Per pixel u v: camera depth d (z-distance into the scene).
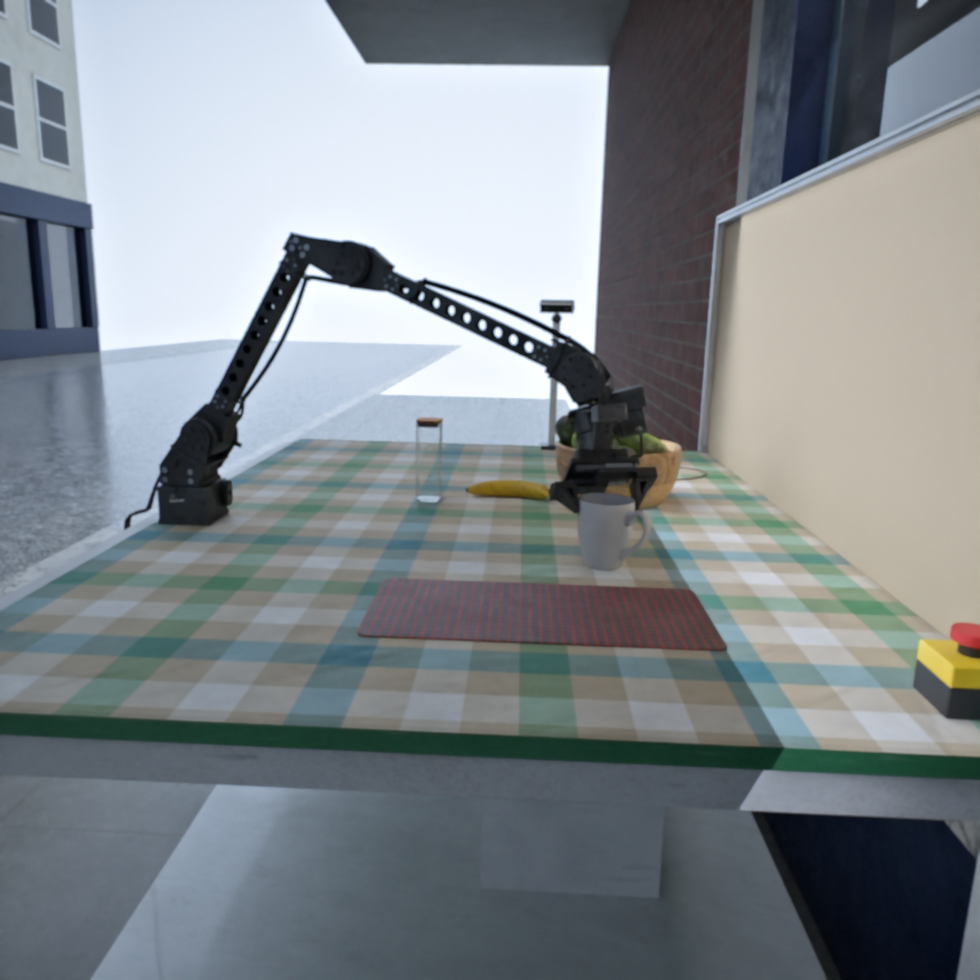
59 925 1.531
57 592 1.057
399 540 1.329
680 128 3.259
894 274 1.140
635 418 1.227
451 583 1.120
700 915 1.269
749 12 2.274
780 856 1.774
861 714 0.781
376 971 1.148
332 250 1.247
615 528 1.172
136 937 1.199
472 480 1.808
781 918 1.267
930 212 1.044
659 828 1.276
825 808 0.740
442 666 0.865
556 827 1.284
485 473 1.889
